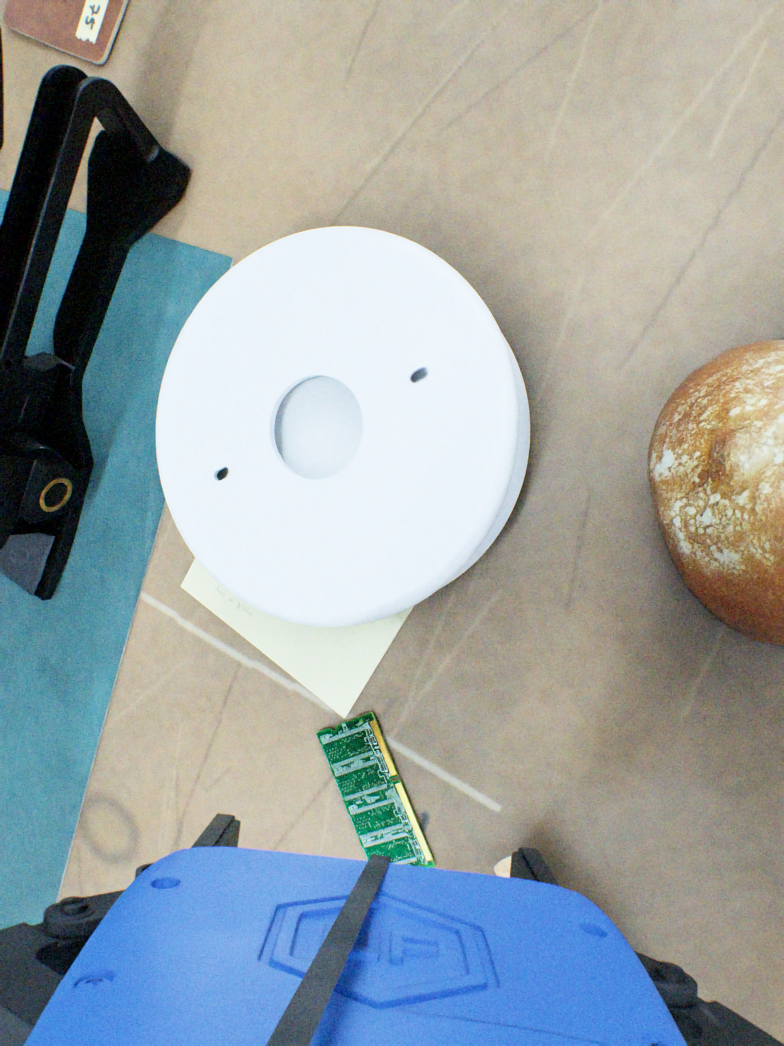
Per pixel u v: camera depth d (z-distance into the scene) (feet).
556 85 0.891
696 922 0.883
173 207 1.104
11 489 1.051
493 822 0.971
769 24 0.804
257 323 0.896
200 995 0.331
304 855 0.523
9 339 1.027
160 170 1.079
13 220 1.009
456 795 0.988
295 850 1.086
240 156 1.058
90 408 1.178
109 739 1.205
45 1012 0.326
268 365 0.890
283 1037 0.254
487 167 0.928
